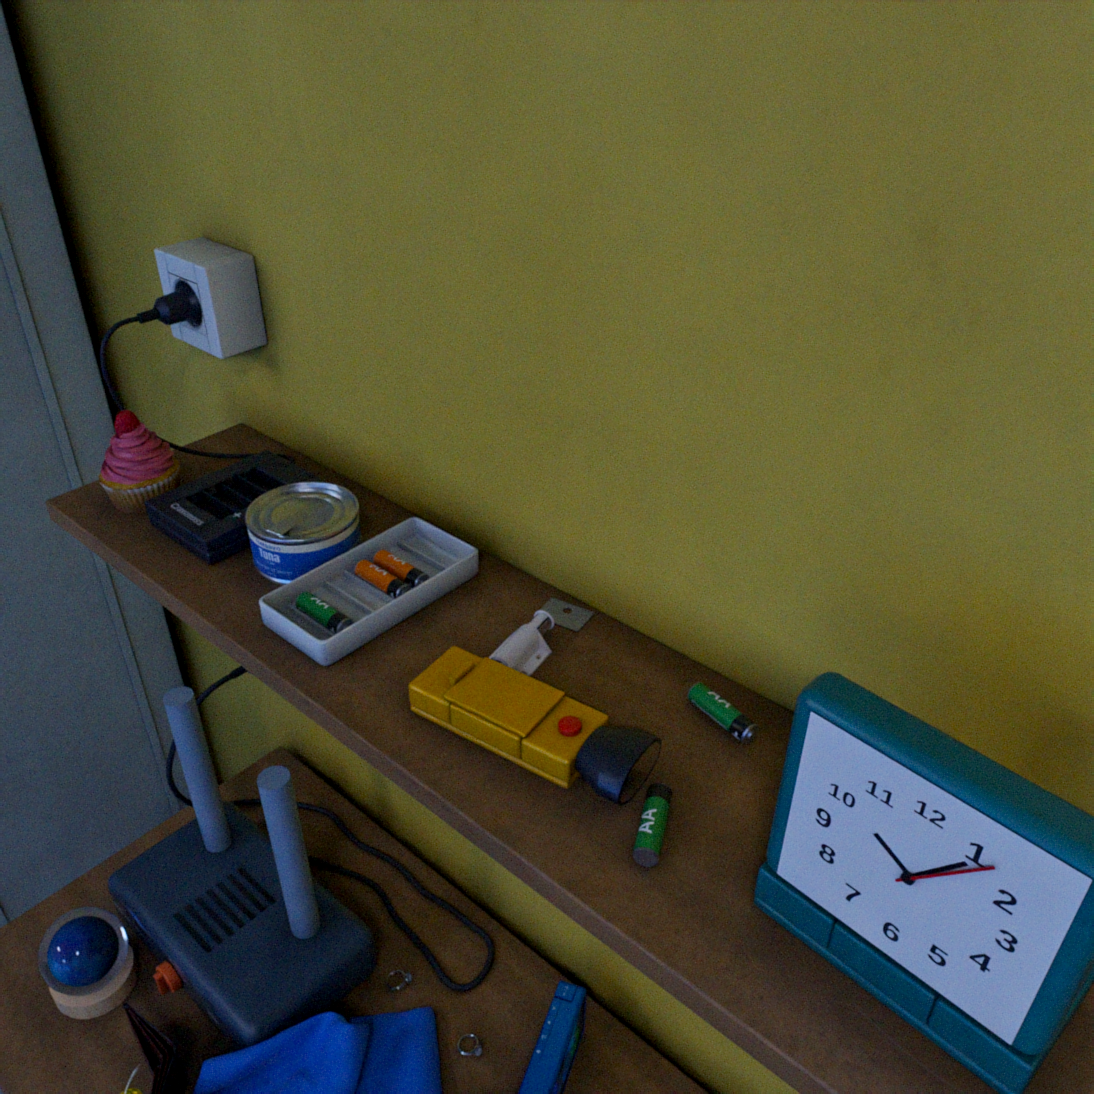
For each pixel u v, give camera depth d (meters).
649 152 0.527
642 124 0.523
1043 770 0.523
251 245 0.827
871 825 0.421
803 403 0.528
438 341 0.714
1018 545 0.480
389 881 1.066
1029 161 0.406
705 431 0.582
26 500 1.094
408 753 0.598
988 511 0.483
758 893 0.500
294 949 0.925
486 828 0.551
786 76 0.460
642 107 0.519
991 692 0.524
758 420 0.553
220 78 0.758
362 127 0.673
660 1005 0.896
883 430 0.503
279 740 1.267
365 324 0.765
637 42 0.505
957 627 0.522
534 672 0.659
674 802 0.566
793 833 0.461
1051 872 0.361
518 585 0.741
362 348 0.781
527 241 0.614
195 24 0.751
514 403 0.686
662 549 0.647
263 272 0.832
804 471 0.546
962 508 0.491
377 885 1.054
